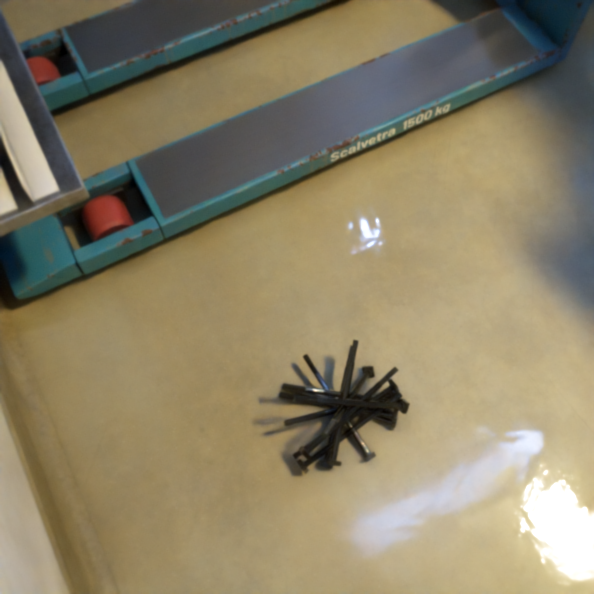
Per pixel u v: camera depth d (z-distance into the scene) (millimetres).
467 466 1018
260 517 982
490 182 1250
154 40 1282
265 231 1197
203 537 969
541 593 940
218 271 1160
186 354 1093
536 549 966
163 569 949
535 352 1102
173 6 1324
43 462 993
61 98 1248
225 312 1126
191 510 985
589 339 1113
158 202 1120
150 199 1123
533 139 1296
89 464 1012
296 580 945
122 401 1056
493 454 1027
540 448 1032
